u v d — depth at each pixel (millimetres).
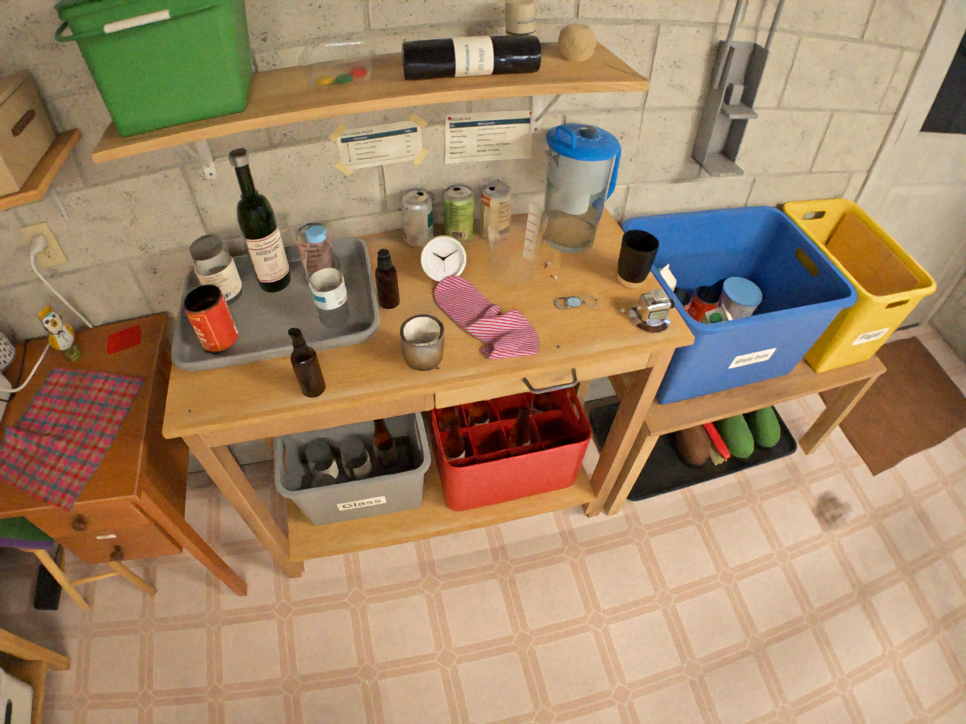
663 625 1429
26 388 1077
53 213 982
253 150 1017
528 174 1199
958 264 1907
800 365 1420
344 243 1159
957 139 1354
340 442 1622
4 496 895
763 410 1798
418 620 1466
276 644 1410
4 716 983
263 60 886
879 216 1567
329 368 969
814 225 1460
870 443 1786
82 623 1405
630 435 1305
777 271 1398
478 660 1389
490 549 1608
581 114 1110
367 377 955
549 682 1342
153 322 1209
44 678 1179
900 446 1767
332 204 1148
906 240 1695
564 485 1564
